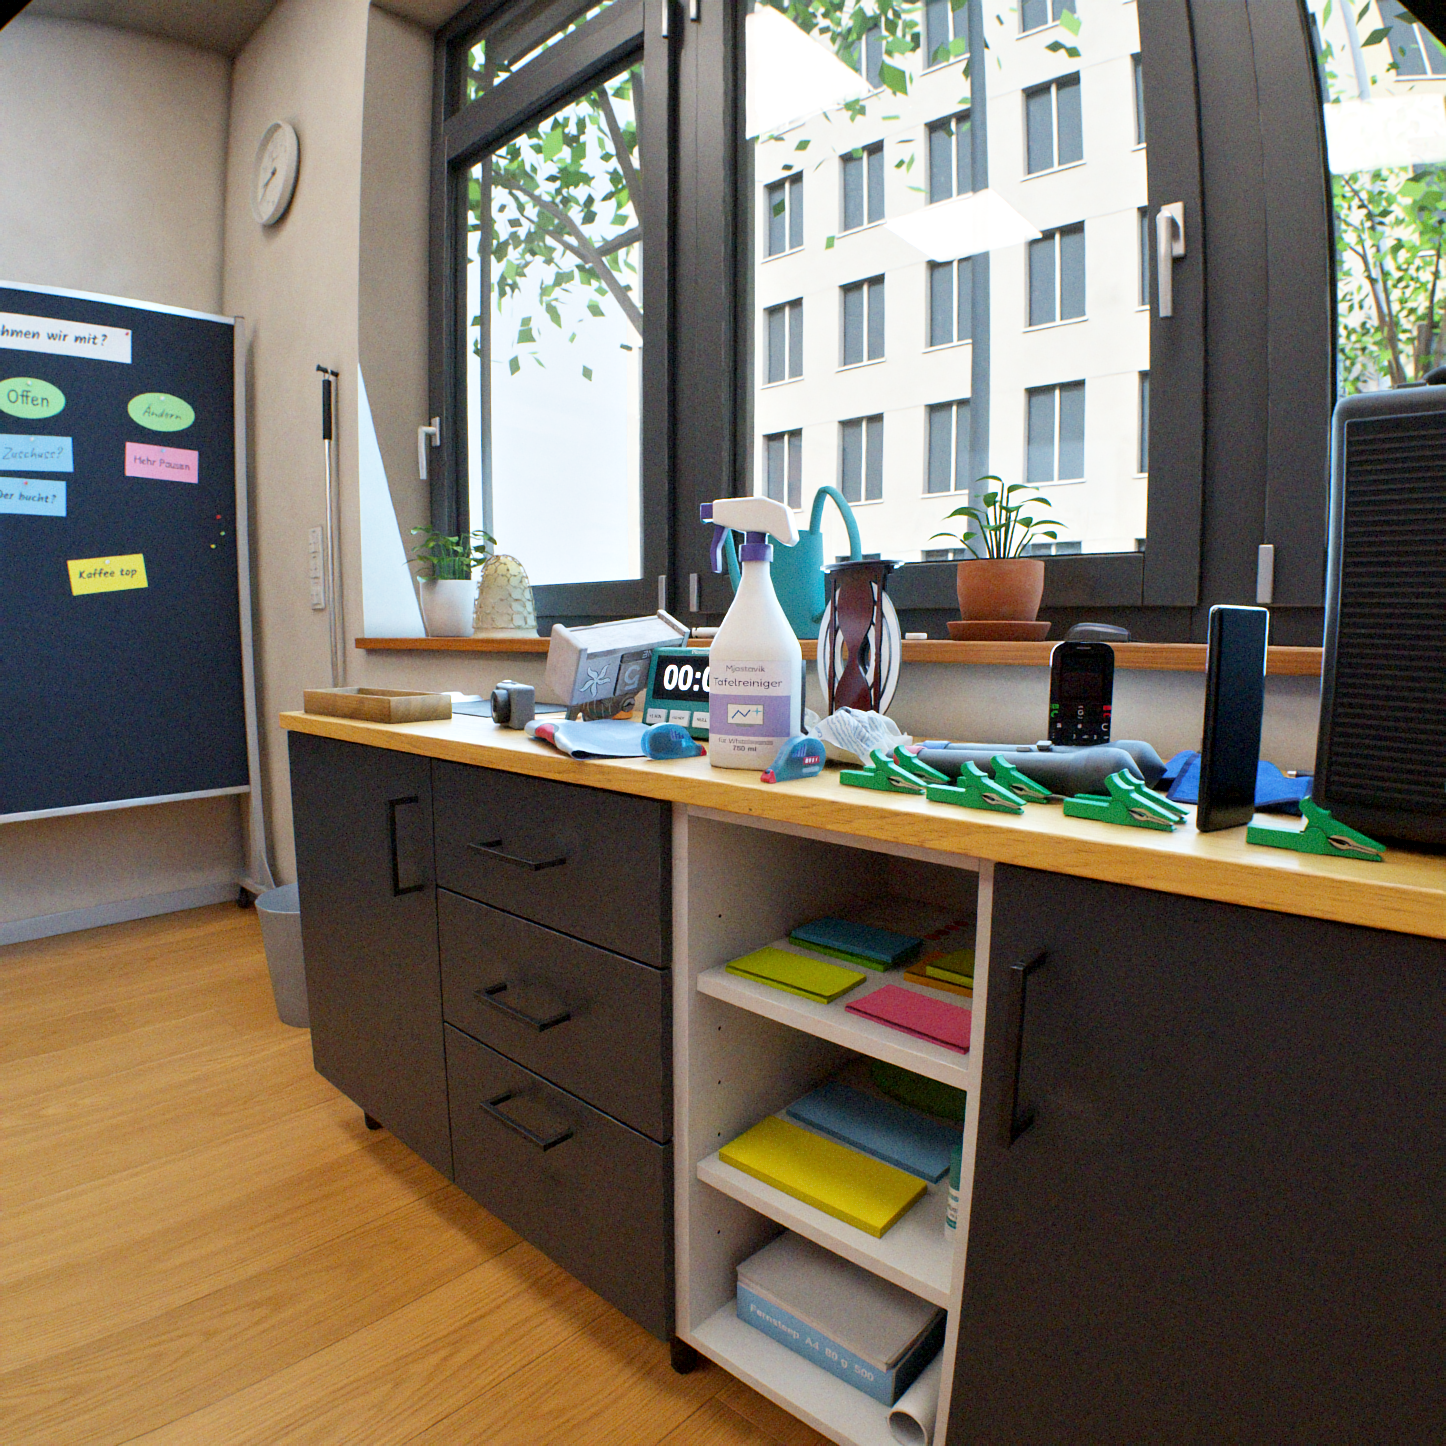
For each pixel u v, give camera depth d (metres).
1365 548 0.514
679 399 1.663
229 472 2.553
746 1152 0.933
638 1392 1.017
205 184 2.651
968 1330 0.682
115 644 2.367
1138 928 0.568
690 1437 0.950
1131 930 0.571
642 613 1.759
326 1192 1.400
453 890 1.177
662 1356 1.078
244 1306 1.123
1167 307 1.006
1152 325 1.066
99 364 2.245
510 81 1.929
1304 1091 0.503
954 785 0.780
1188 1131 0.554
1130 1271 0.586
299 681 2.515
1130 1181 0.583
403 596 2.276
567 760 0.950
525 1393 1.009
